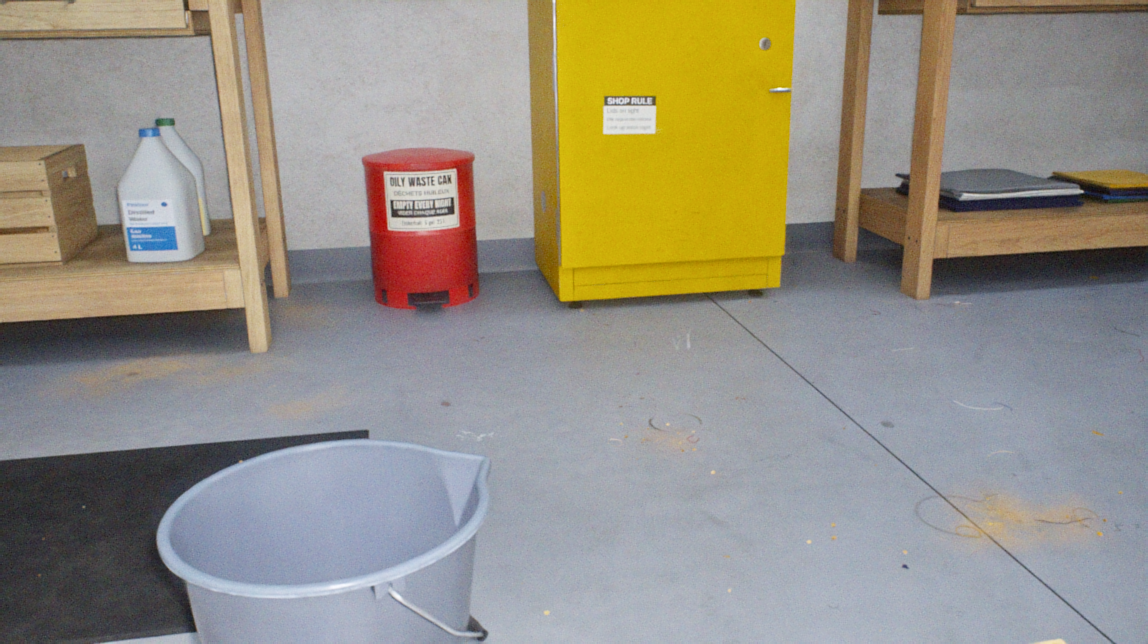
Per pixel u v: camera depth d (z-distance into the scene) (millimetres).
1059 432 1760
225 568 1017
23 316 2137
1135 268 2885
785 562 1353
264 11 2637
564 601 1270
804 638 1187
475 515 922
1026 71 3093
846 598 1267
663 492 1560
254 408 1930
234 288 2203
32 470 1659
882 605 1251
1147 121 3222
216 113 2689
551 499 1542
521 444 1746
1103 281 2750
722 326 2400
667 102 2398
